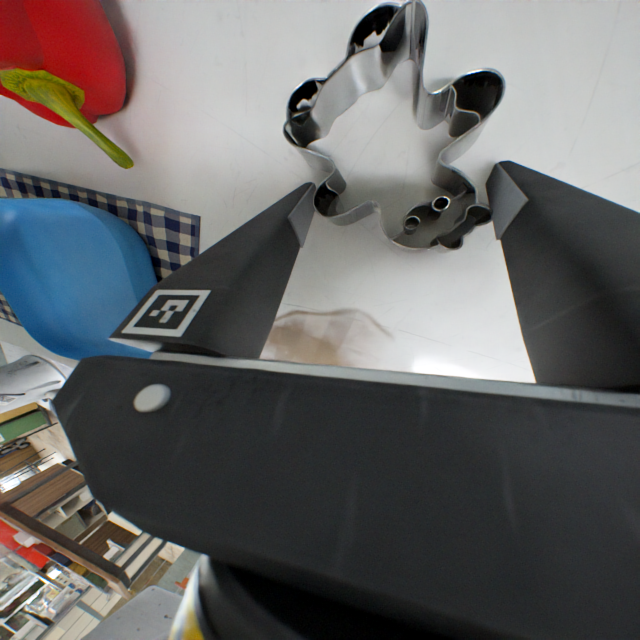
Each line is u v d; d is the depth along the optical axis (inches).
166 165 5.28
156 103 4.75
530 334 2.33
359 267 5.11
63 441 119.73
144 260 6.12
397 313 5.34
